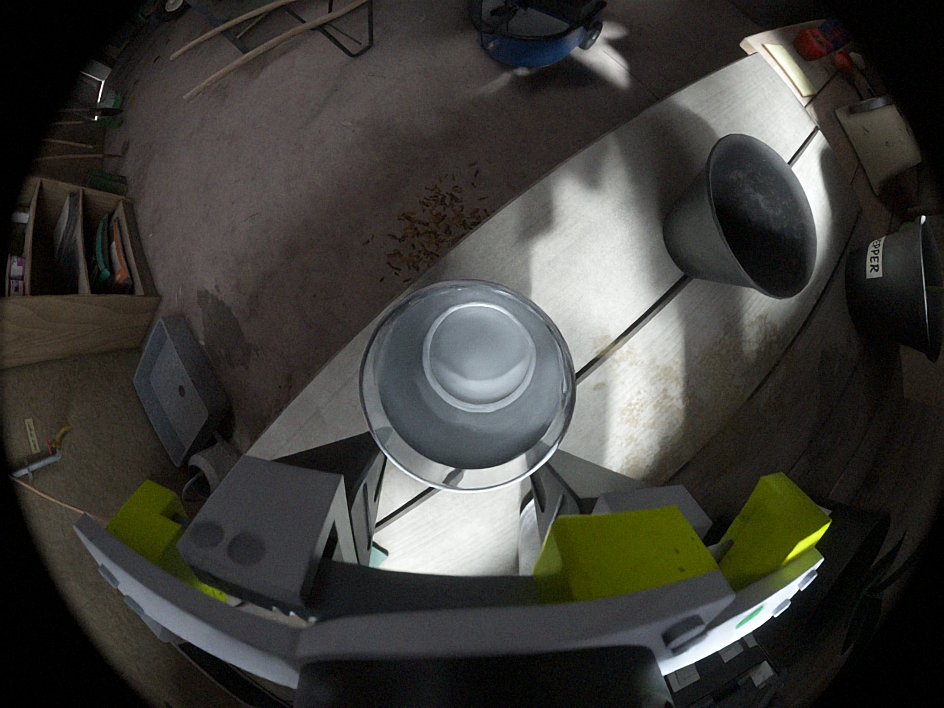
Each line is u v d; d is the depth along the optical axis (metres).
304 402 0.240
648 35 0.945
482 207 1.071
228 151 1.074
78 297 0.590
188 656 0.336
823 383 0.221
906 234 0.096
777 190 0.143
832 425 0.224
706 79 0.198
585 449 0.236
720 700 0.087
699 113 0.204
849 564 0.131
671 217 0.198
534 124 1.033
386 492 0.244
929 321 0.099
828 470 0.229
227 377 1.168
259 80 1.032
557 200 0.219
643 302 0.224
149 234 1.126
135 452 0.876
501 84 1.018
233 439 1.195
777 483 0.054
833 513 0.161
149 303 1.084
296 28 0.659
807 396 0.223
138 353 1.166
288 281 1.119
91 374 0.778
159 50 0.967
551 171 0.219
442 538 0.247
